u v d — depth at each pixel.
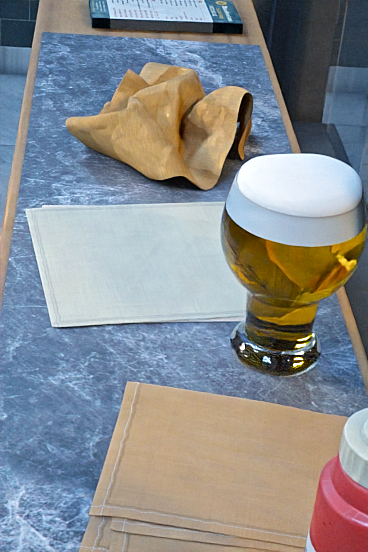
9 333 0.949
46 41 1.530
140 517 0.772
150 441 0.840
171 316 0.987
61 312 0.978
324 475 0.610
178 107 1.240
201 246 1.094
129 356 0.935
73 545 0.751
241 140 1.267
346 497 0.589
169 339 0.961
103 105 1.365
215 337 0.969
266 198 0.843
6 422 0.851
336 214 0.845
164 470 0.814
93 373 0.912
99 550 0.747
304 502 0.798
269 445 0.847
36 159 1.227
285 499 0.799
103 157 1.245
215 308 1.003
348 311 1.025
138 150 1.178
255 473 0.819
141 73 1.330
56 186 1.178
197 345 0.957
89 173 1.210
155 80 1.319
